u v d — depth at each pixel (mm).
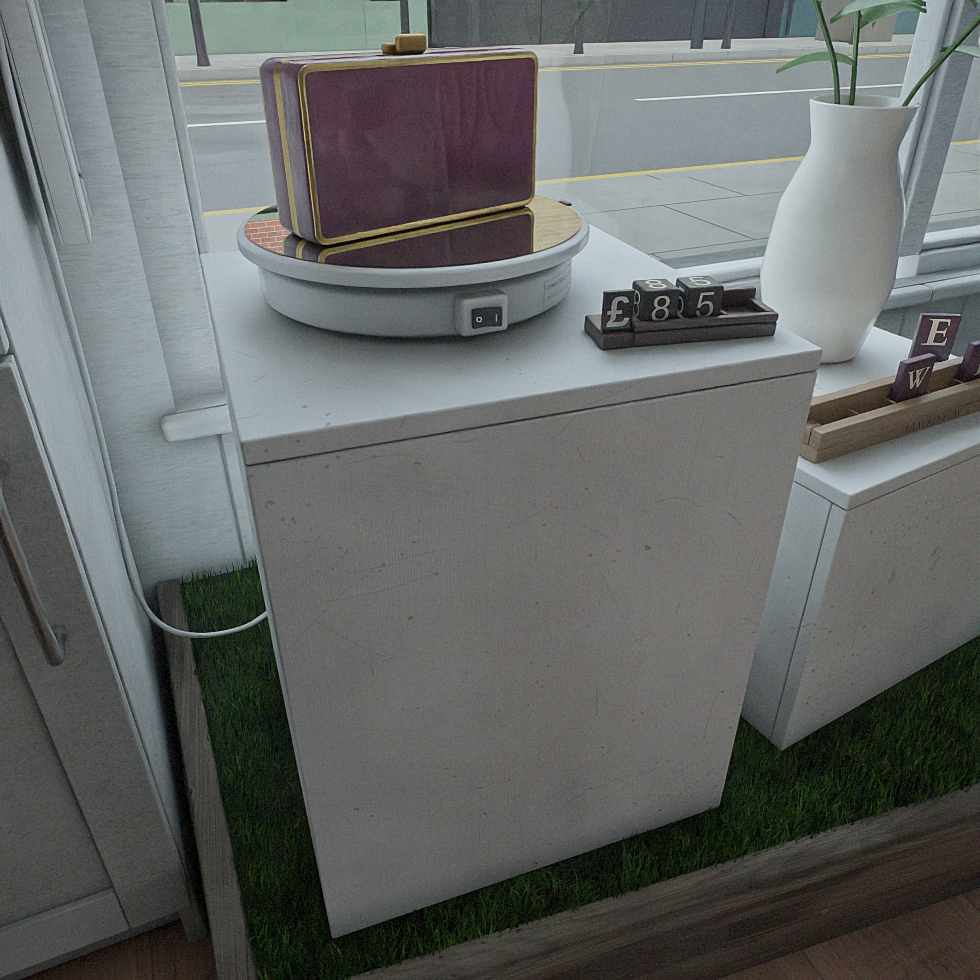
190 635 930
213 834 732
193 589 1047
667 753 683
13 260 559
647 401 491
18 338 500
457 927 673
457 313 507
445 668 544
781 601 753
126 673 645
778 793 770
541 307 549
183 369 959
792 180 828
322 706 523
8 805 619
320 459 434
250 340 530
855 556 704
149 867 699
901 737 823
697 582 588
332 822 581
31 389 504
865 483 668
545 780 644
